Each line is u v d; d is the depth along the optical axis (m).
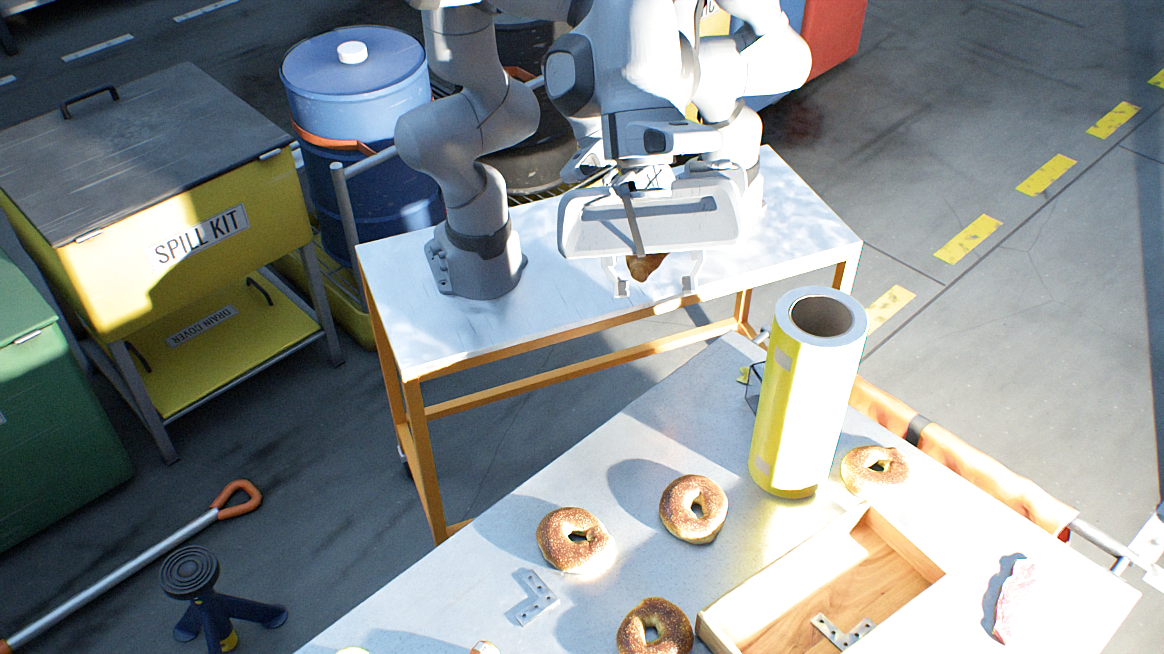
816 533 1.277
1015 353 2.695
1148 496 2.342
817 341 1.176
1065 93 3.680
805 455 1.311
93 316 2.089
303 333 2.578
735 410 1.502
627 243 1.021
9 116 3.689
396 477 2.421
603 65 0.984
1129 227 3.089
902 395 2.590
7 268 2.132
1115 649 2.060
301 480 2.419
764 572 1.235
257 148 2.169
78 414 2.181
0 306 2.042
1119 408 2.544
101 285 2.056
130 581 2.220
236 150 2.165
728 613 1.236
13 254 3.086
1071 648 1.210
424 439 1.820
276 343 2.553
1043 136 3.472
